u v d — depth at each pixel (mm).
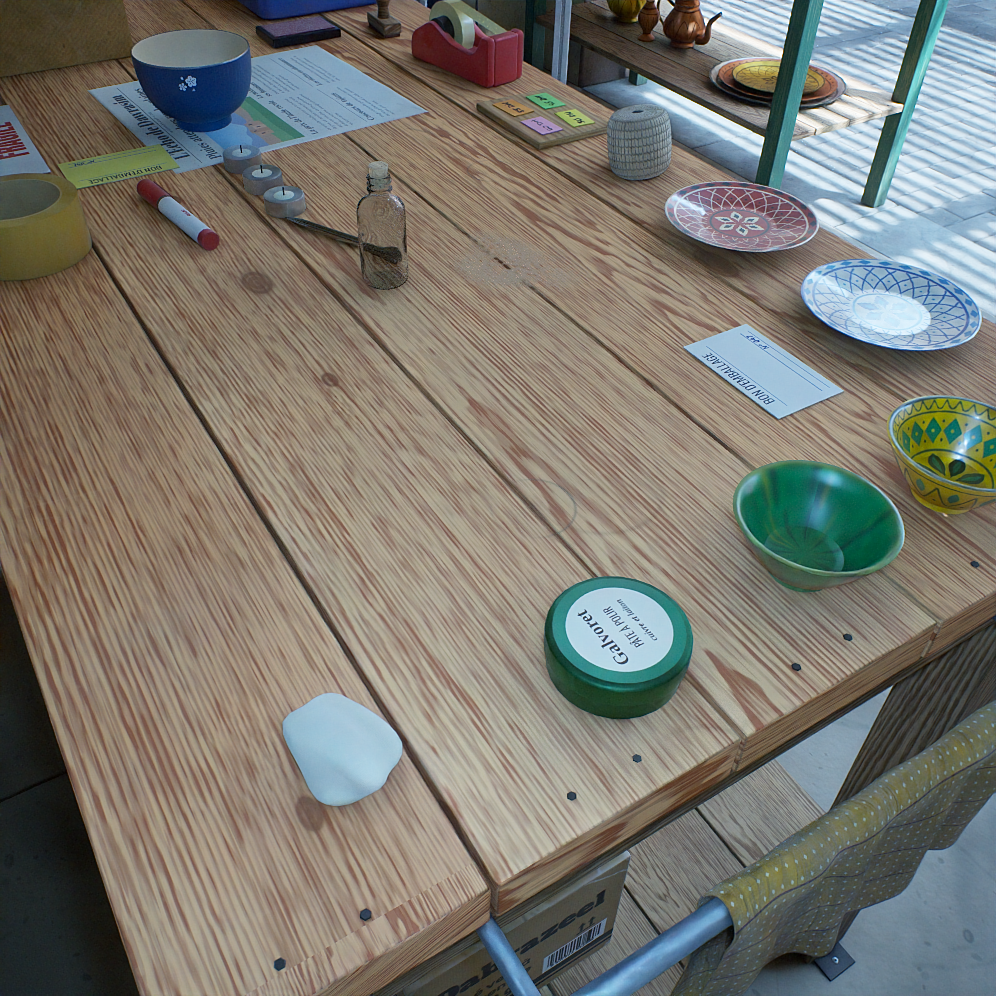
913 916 1263
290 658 516
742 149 3088
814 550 567
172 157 980
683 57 2837
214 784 460
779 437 664
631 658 482
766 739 502
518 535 588
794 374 717
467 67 1146
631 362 728
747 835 1129
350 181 949
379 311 774
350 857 434
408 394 691
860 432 670
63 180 829
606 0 3111
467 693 501
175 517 594
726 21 4078
